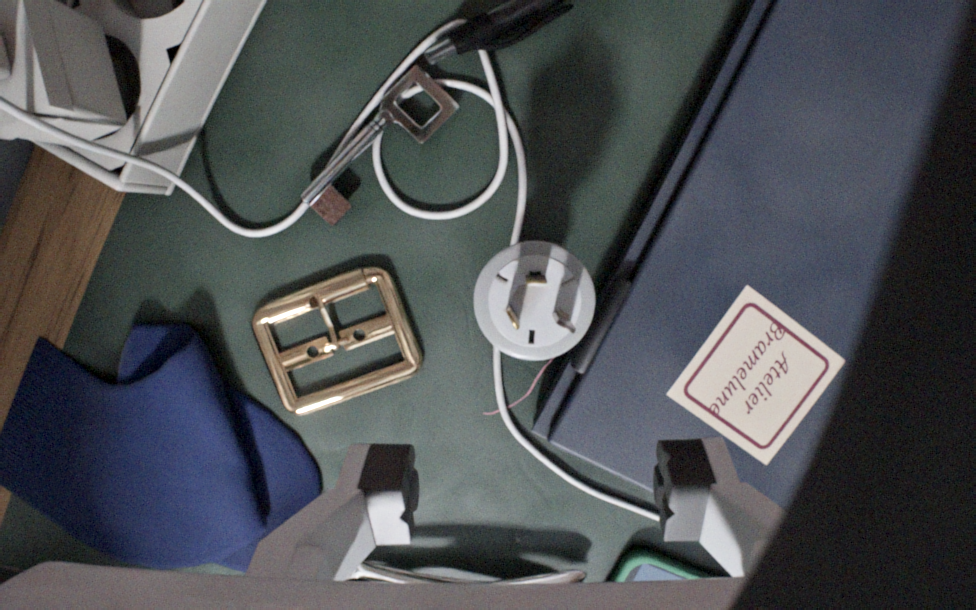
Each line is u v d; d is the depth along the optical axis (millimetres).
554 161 257
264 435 275
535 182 258
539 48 251
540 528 278
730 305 239
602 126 254
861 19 223
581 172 257
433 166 259
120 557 287
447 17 251
